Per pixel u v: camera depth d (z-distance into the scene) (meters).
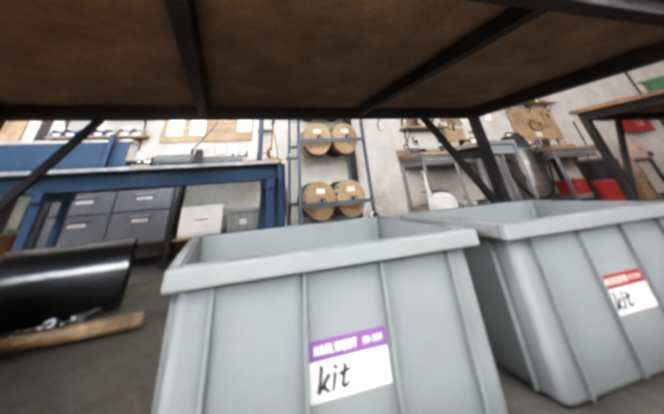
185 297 0.282
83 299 0.673
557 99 6.442
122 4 0.572
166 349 0.280
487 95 1.415
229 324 0.279
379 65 0.959
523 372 0.361
